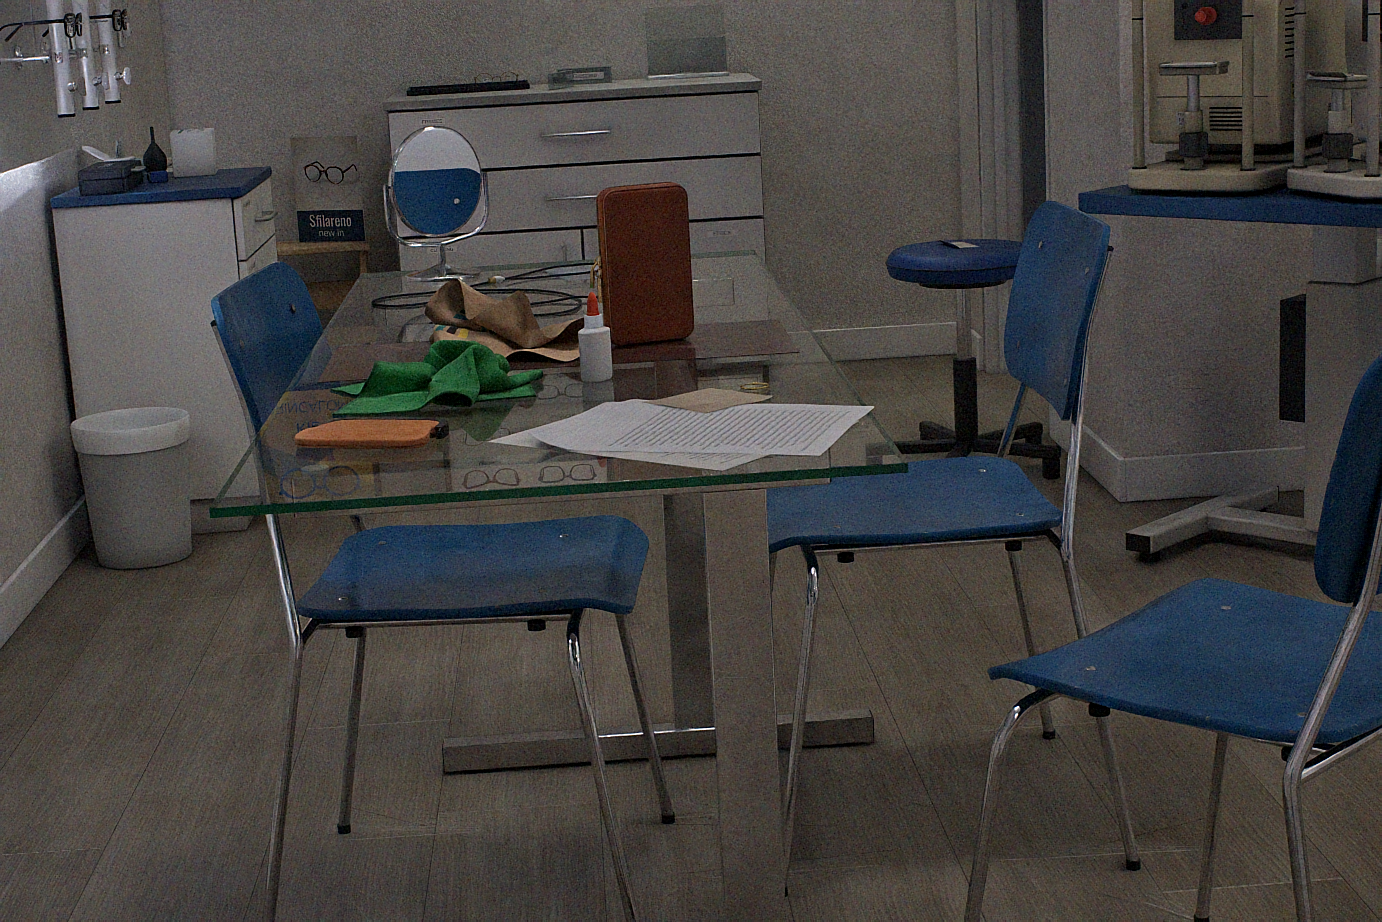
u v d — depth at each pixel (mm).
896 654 3758
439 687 3712
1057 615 3928
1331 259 4032
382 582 2710
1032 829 2979
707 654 3286
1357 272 4005
